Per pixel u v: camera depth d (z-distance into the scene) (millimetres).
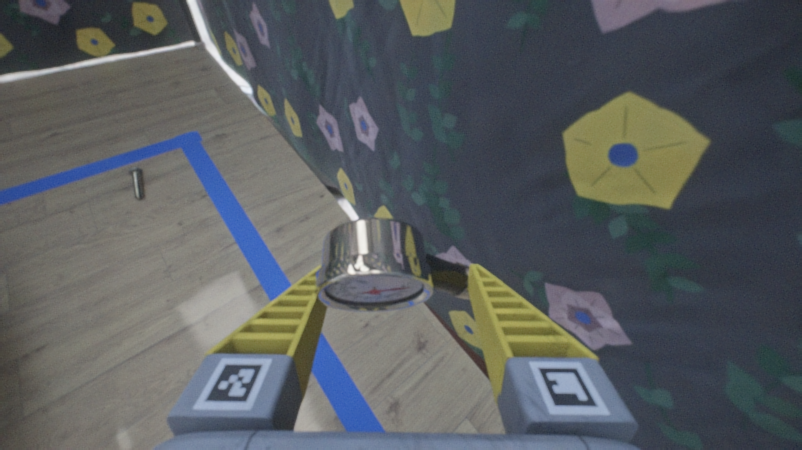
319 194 524
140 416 320
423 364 377
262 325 130
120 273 409
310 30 359
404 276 125
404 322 406
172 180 512
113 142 552
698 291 164
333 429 329
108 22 672
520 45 169
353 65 314
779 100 112
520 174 211
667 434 212
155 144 558
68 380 333
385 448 81
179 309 389
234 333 124
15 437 301
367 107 325
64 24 636
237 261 436
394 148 316
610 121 155
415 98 256
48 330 361
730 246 145
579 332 243
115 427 313
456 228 292
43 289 388
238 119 623
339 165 481
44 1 600
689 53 123
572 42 151
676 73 129
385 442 82
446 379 369
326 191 530
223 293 406
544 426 94
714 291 158
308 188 530
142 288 400
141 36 718
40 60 645
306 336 130
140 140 561
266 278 424
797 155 116
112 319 374
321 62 376
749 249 140
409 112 270
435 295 394
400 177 330
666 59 129
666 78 132
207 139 579
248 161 555
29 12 596
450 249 317
